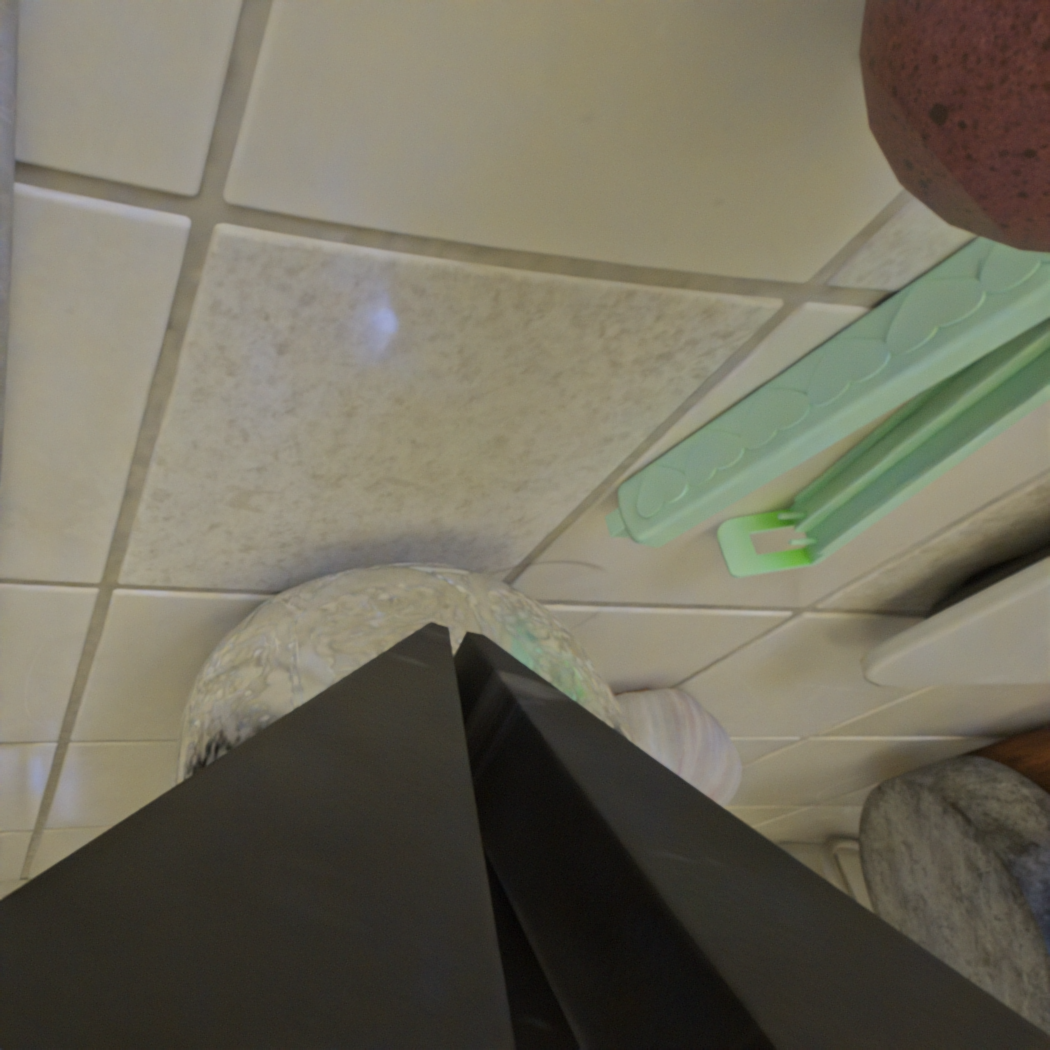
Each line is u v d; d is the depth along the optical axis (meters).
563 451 0.190
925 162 0.090
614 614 0.264
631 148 0.131
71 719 0.287
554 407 0.177
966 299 0.155
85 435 0.167
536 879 0.055
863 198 0.145
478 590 0.195
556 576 0.239
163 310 0.144
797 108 0.130
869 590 0.270
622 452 0.193
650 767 0.057
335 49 0.113
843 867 0.616
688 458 0.189
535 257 0.146
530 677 0.068
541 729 0.059
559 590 0.246
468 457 0.187
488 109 0.123
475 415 0.176
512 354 0.162
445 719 0.056
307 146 0.123
